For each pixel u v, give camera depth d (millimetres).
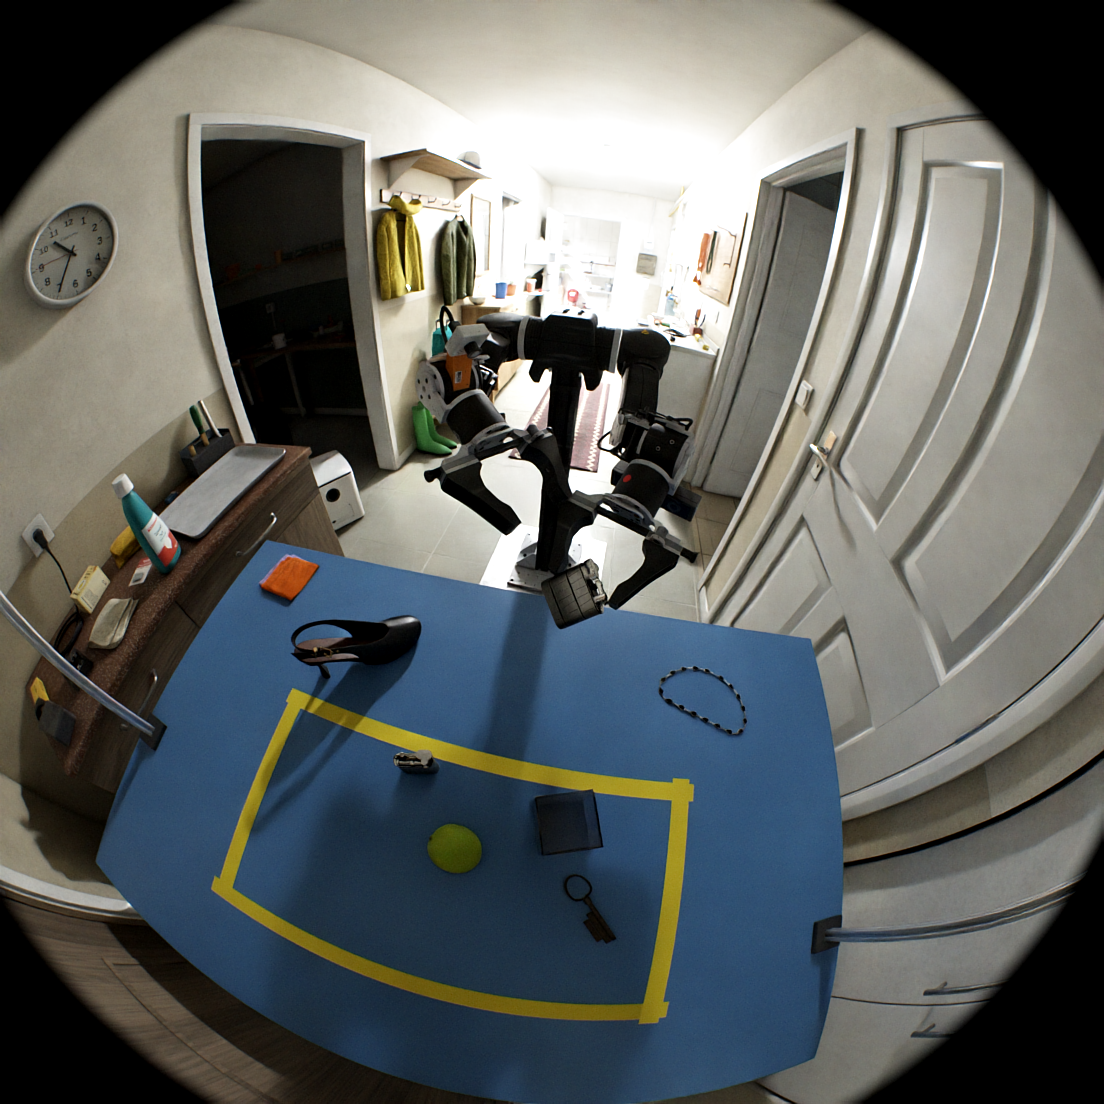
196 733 450
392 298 1638
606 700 586
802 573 911
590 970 290
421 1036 194
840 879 327
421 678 594
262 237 1782
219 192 1363
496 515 385
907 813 315
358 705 547
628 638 672
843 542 729
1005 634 234
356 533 1945
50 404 316
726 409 2018
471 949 308
